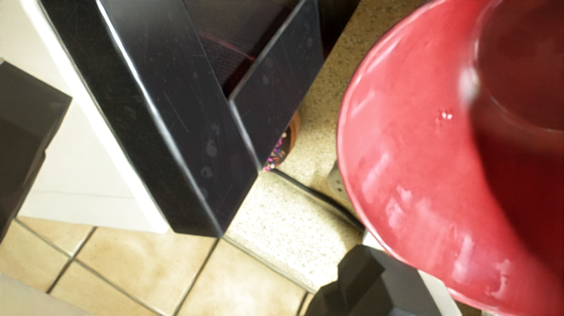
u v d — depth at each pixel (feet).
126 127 0.731
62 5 0.623
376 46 1.005
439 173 1.500
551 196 1.505
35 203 0.971
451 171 1.517
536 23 1.344
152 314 1.736
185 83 0.743
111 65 0.661
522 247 1.468
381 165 1.372
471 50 1.455
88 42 0.649
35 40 0.672
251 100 0.886
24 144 0.181
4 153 0.182
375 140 1.337
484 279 1.434
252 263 1.979
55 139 0.804
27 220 1.717
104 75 0.678
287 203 2.082
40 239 1.705
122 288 1.742
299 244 2.010
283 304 1.946
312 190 2.096
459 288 1.416
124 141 0.753
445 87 1.487
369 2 1.507
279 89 0.962
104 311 1.675
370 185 1.344
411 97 1.408
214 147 0.803
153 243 1.865
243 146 0.868
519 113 1.537
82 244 1.765
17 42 0.688
